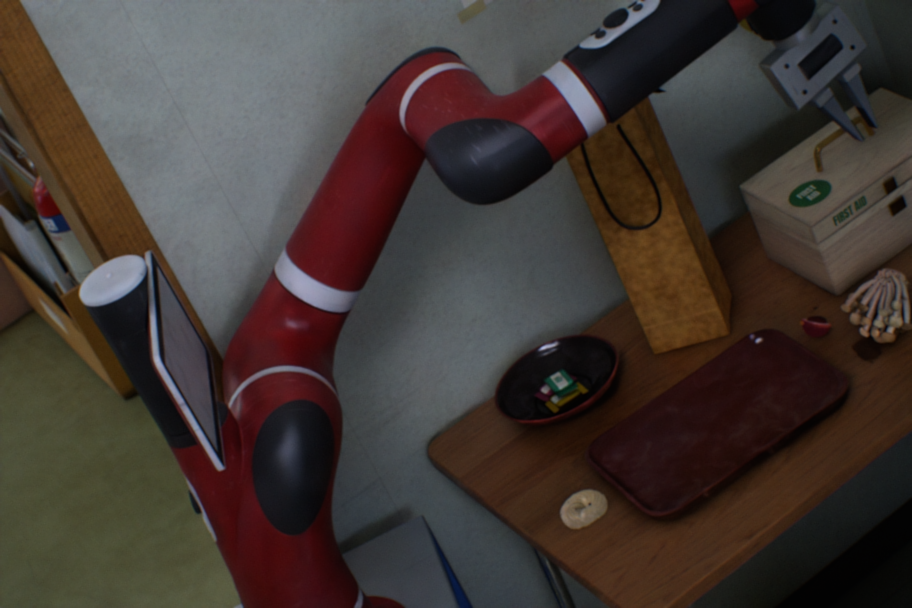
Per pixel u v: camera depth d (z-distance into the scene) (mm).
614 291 3045
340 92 2754
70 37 2565
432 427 2974
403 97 2525
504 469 2829
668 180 2776
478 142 2427
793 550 3355
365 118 2574
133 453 4637
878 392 2641
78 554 4414
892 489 3415
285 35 2694
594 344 2918
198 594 4137
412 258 2877
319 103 2745
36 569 4432
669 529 2600
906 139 2829
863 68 3131
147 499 4472
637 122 2693
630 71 2432
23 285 5201
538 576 3138
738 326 2868
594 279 3023
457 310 2935
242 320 2789
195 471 2523
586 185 2756
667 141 3009
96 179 2625
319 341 2663
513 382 2932
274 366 2588
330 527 2585
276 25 2685
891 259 2846
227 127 2696
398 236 2857
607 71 2429
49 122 2574
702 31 2445
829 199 2792
